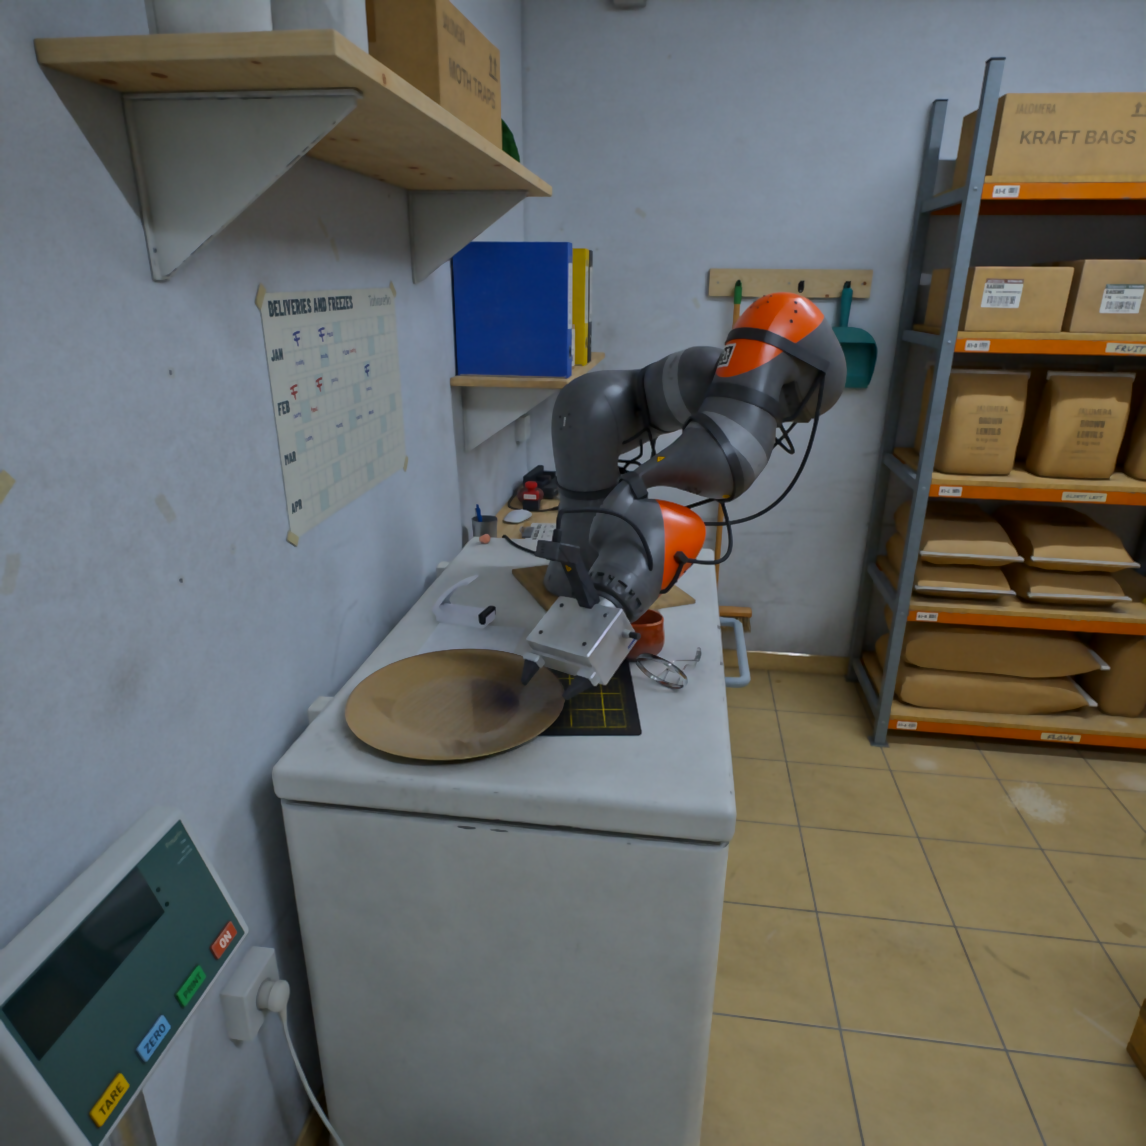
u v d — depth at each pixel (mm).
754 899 1969
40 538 720
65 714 763
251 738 1109
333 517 1332
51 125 706
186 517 933
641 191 2606
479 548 1908
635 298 2727
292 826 1068
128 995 691
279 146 791
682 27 2428
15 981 604
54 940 642
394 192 1518
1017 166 2060
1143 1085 1518
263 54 659
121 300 806
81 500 767
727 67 2449
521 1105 1203
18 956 622
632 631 1071
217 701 1020
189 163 809
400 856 1060
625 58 2478
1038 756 2585
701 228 2620
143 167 817
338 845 1068
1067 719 2580
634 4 2401
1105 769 2519
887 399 2730
